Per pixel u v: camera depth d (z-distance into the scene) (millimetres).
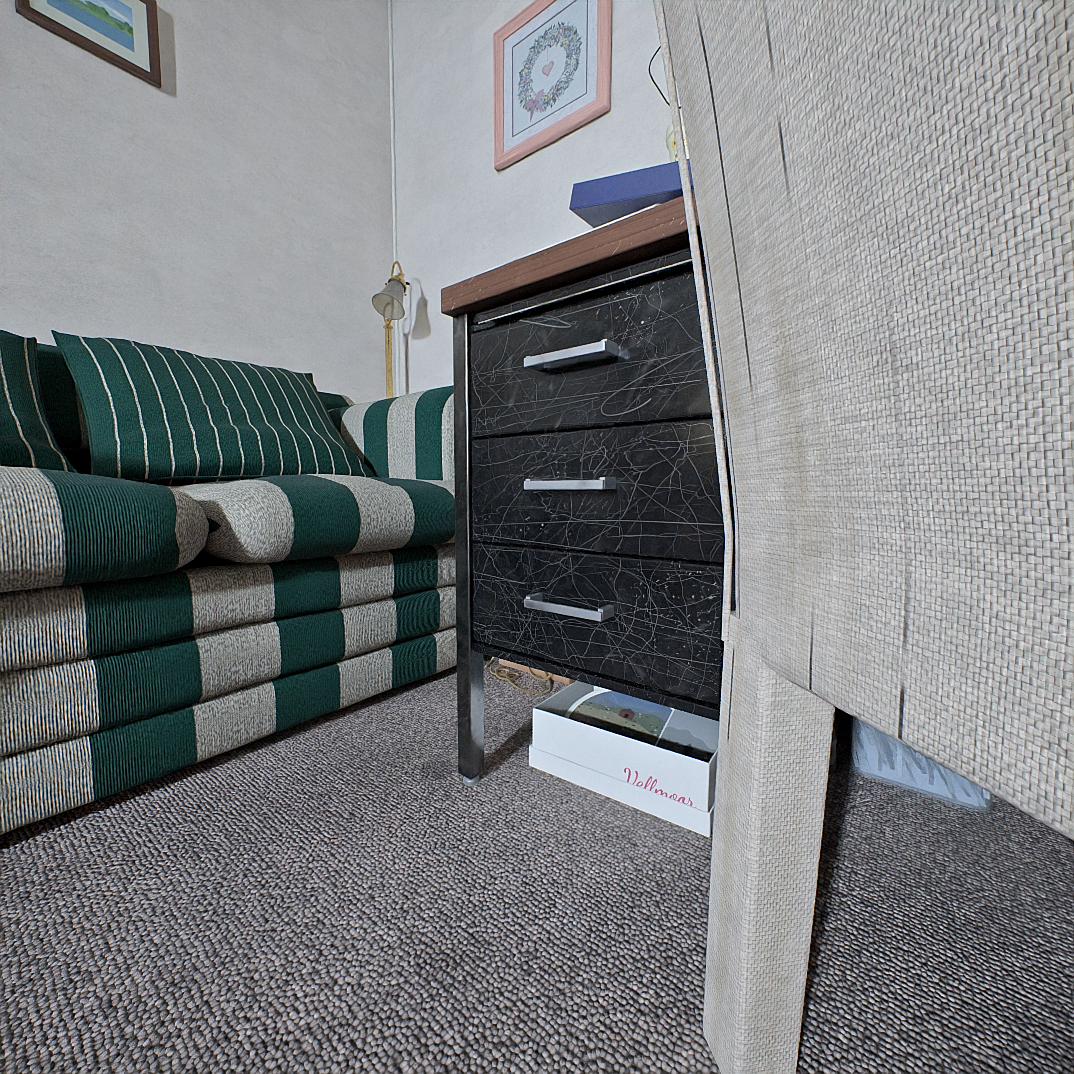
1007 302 164
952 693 202
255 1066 379
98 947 478
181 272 1440
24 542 546
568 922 507
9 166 1163
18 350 1013
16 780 600
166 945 480
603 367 552
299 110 1678
